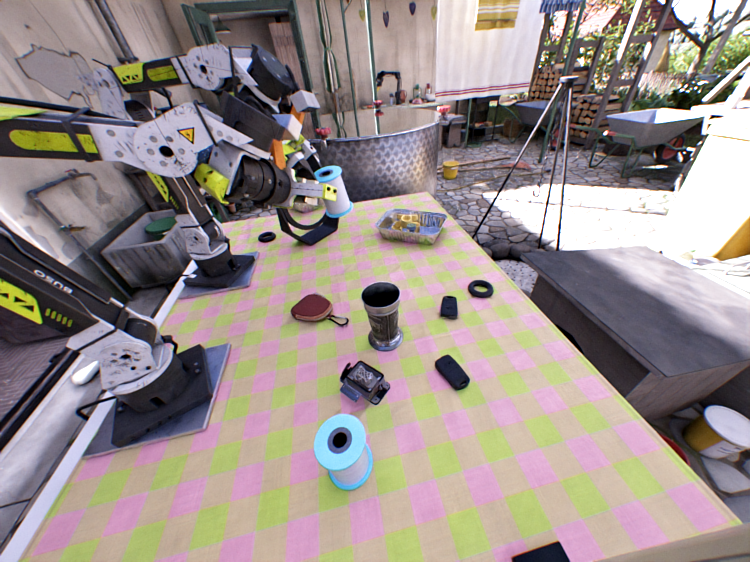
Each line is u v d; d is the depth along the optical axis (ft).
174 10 12.040
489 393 1.516
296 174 1.680
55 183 5.538
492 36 10.049
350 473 1.129
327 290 2.331
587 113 14.049
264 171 1.233
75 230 5.616
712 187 5.366
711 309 2.880
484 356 1.706
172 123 0.930
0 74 5.086
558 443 1.299
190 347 1.940
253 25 23.551
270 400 1.578
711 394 3.799
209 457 1.362
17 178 5.015
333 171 1.816
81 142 0.859
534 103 15.652
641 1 10.699
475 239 8.035
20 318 5.488
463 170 12.861
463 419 1.417
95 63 7.427
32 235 5.066
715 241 5.523
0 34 5.225
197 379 1.630
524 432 1.348
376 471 1.263
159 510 1.207
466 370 1.638
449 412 1.451
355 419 1.172
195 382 1.615
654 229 7.780
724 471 3.344
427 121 4.753
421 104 14.445
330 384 1.631
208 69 1.431
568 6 8.953
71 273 1.178
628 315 2.685
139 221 7.621
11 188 4.889
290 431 1.433
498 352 1.721
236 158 1.084
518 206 9.547
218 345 1.892
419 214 3.076
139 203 8.000
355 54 14.384
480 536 1.067
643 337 2.447
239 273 2.533
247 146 1.074
